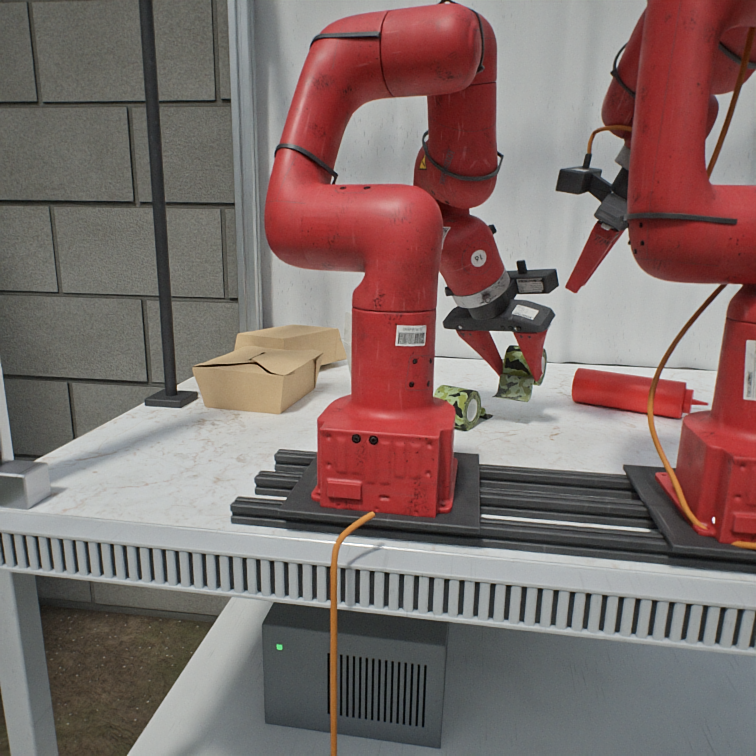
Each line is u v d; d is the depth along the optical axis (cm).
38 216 141.6
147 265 140.9
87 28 130.2
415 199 52.8
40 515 59.4
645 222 49.1
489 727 100.6
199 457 73.8
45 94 134.7
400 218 52.3
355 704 96.7
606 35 114.4
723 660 117.1
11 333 149.3
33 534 56.3
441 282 129.5
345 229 53.8
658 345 124.9
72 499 62.2
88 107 134.4
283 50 123.0
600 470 71.8
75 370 149.4
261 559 53.1
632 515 58.2
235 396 91.5
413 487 53.4
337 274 132.5
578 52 114.9
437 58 57.8
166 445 77.6
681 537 51.1
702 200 46.7
